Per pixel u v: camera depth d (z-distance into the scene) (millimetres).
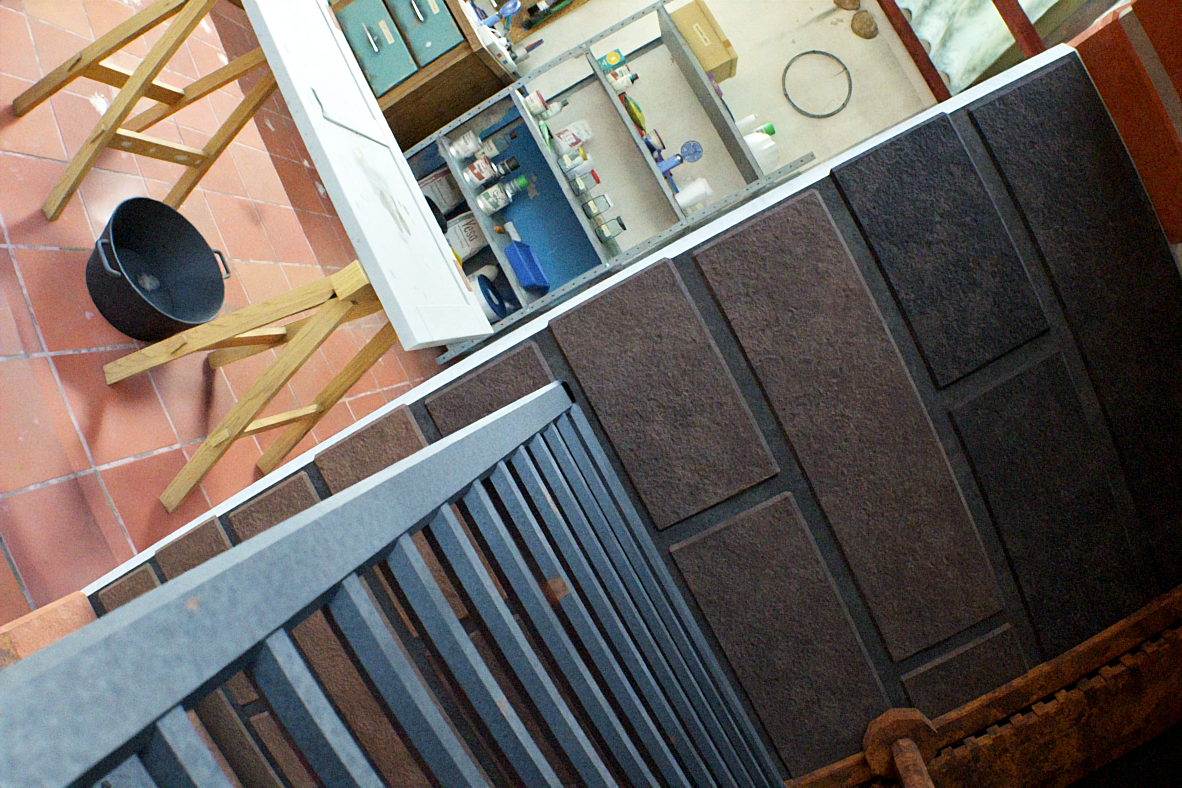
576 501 245
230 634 74
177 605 69
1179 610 268
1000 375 280
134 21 1118
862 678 303
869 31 2796
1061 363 273
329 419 1945
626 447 308
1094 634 282
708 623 312
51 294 1153
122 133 1199
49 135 1287
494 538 161
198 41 2126
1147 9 203
